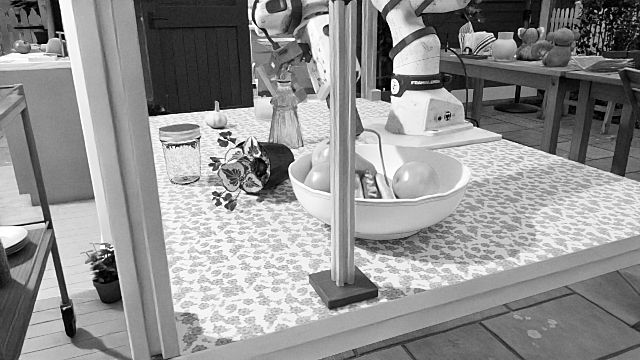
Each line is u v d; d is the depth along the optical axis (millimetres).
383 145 817
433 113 1159
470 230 685
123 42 347
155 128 1318
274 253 627
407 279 562
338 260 517
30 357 1542
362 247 640
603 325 1663
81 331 1666
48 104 2634
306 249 636
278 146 844
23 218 2599
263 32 726
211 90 4158
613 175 903
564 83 2517
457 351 1546
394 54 1152
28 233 1484
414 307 540
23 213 2665
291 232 686
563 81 2511
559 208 757
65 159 2748
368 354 1539
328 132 1251
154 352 439
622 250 664
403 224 599
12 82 2541
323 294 515
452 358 1515
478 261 600
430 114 1155
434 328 1660
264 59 5979
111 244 1913
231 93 4248
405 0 1099
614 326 1658
